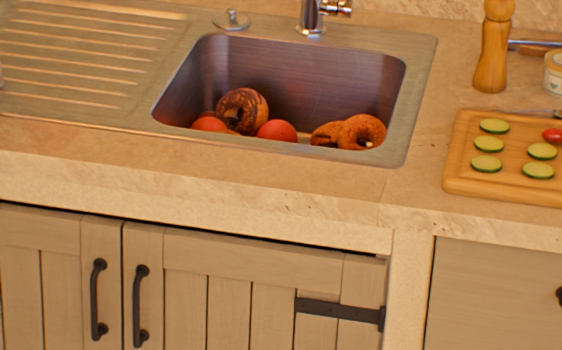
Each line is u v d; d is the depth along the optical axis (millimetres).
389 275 2135
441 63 2442
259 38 2500
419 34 2533
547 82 2347
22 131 2165
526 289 2072
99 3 2592
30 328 2295
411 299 2145
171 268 2177
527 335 2109
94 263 2197
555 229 1995
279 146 2156
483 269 2070
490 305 2097
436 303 2113
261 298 2178
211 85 2542
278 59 2510
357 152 2151
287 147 2155
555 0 2549
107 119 2206
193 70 2473
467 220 2015
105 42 2458
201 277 2181
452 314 2117
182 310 2218
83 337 2283
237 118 2498
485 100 2328
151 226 2166
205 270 2166
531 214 2022
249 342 2233
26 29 2495
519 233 2009
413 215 2029
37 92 2288
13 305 2279
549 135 2148
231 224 2144
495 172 2076
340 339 2179
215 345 2238
